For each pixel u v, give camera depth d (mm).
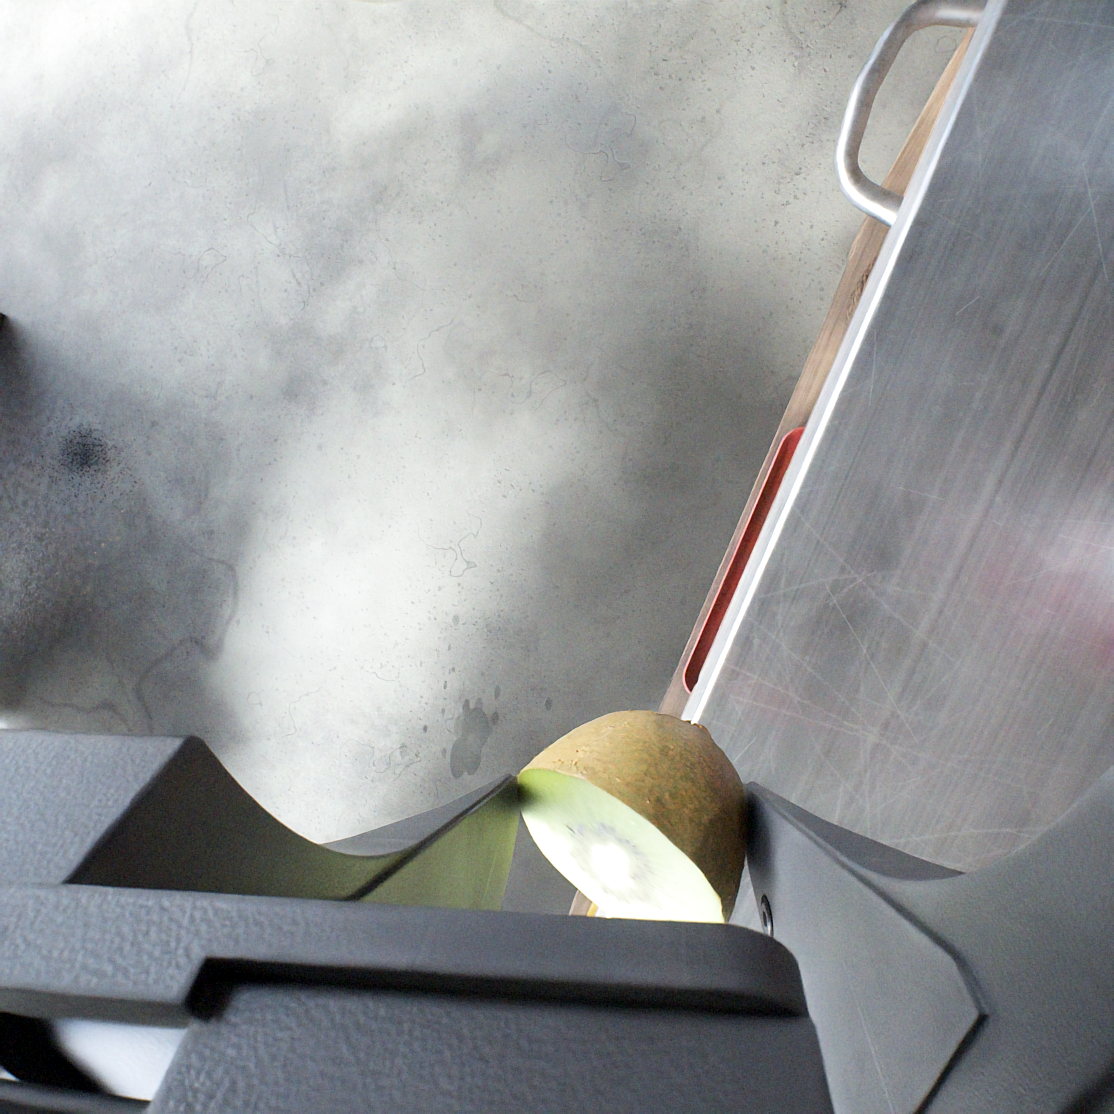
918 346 191
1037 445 185
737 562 857
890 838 197
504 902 1097
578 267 1033
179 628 1212
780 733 203
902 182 768
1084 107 180
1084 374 182
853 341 197
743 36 969
